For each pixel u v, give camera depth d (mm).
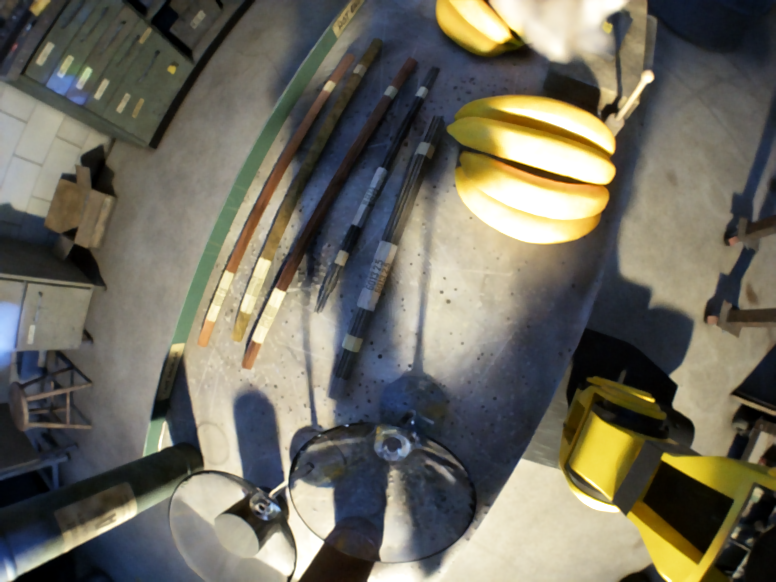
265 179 391
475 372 323
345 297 355
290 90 373
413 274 344
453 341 330
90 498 202
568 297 313
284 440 352
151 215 1441
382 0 395
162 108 1354
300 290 366
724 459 220
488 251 332
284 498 345
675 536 244
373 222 358
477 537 1014
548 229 290
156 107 1318
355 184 366
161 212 1427
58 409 1370
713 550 181
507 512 1007
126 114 1180
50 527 149
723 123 970
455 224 341
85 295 1310
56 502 170
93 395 1436
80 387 1361
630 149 312
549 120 250
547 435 865
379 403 337
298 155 385
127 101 1148
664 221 1005
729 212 947
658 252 1001
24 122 999
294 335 362
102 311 1464
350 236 348
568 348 308
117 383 1394
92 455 1414
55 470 1345
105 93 1022
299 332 361
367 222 359
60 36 696
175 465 323
